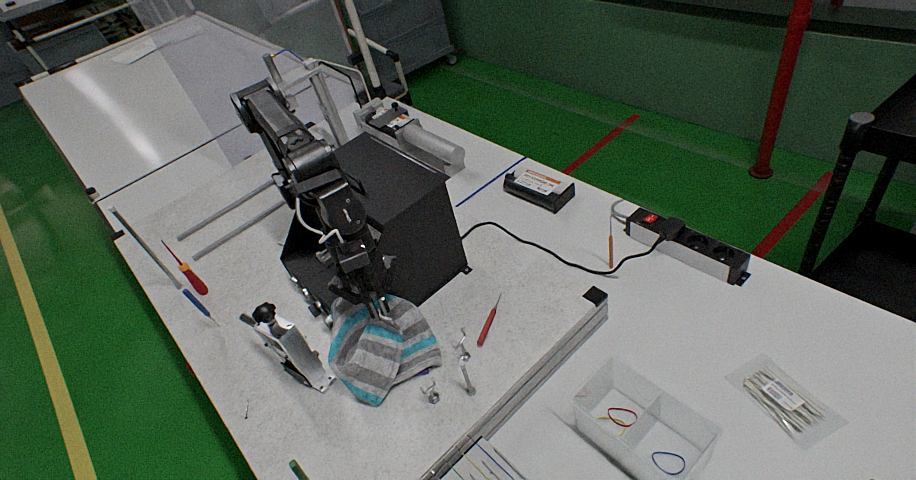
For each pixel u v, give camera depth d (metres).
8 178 4.331
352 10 1.753
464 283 1.126
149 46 2.913
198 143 2.015
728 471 0.843
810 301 1.023
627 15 2.955
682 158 2.855
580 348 1.050
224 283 1.287
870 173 2.508
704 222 2.502
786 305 1.027
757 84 2.642
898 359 0.918
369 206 0.992
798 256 2.263
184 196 1.609
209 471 2.115
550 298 1.051
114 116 2.350
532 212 1.360
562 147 3.147
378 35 3.733
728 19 2.583
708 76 2.807
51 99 2.636
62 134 2.314
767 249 2.319
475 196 1.454
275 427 0.972
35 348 2.840
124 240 1.505
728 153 2.808
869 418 0.861
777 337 0.984
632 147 3.010
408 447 0.891
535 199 1.357
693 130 3.005
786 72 2.271
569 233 1.280
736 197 2.574
